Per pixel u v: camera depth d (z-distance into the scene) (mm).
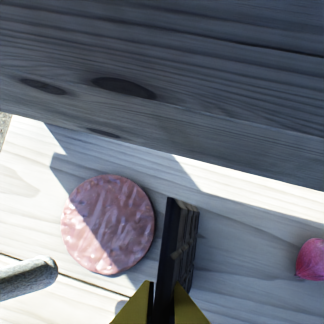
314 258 279
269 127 123
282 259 309
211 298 314
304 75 74
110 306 327
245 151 172
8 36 101
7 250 351
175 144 208
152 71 97
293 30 59
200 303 314
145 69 97
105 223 330
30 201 355
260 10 56
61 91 154
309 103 88
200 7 60
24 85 162
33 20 85
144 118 161
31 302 339
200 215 326
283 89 84
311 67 70
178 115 139
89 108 173
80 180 350
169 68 91
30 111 238
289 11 54
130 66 97
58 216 348
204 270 318
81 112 190
